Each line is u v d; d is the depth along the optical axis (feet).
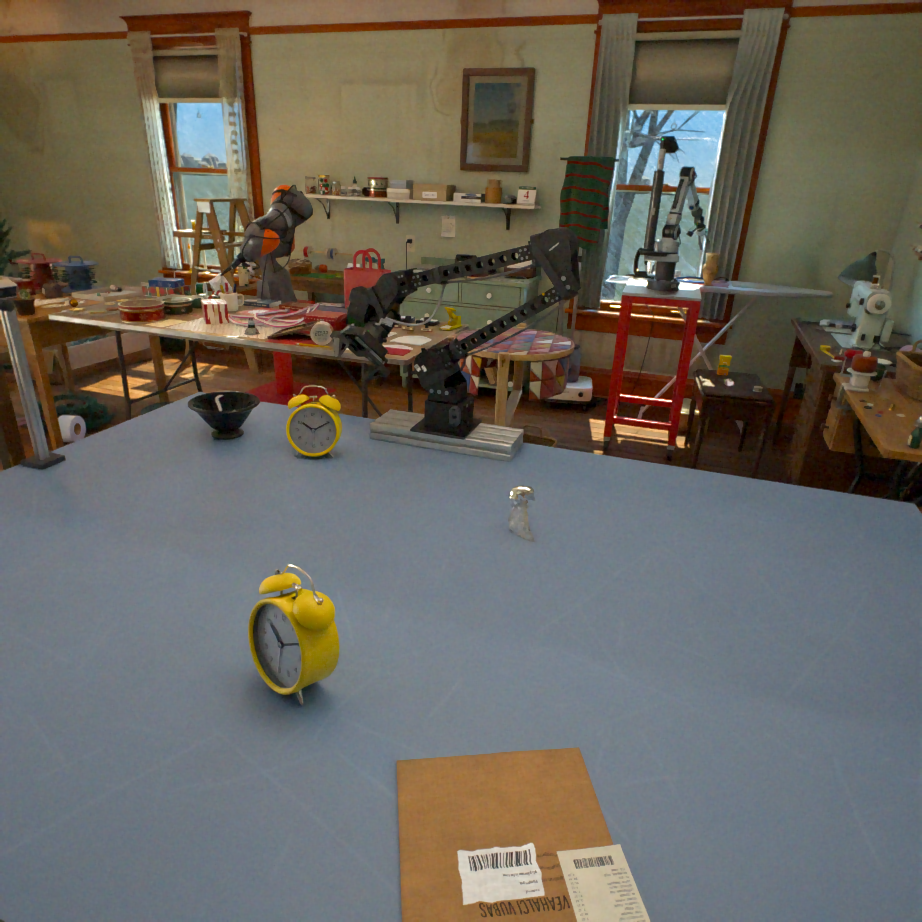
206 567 3.517
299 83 14.901
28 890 1.925
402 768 2.352
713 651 3.028
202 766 2.346
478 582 3.478
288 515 4.082
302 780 2.307
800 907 1.960
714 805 2.273
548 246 4.343
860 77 11.565
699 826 2.196
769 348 13.673
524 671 2.860
